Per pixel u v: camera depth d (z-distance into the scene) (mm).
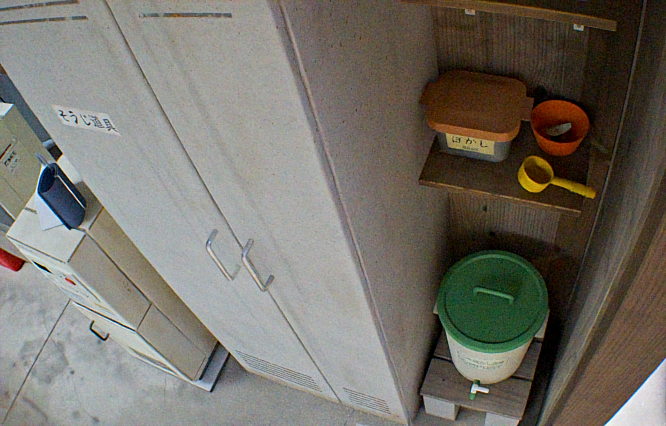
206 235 984
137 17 569
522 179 939
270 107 614
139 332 1509
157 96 682
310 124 620
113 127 796
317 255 869
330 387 1562
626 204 752
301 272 948
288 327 1230
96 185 1017
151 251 1193
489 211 1404
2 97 2024
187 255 1113
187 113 688
